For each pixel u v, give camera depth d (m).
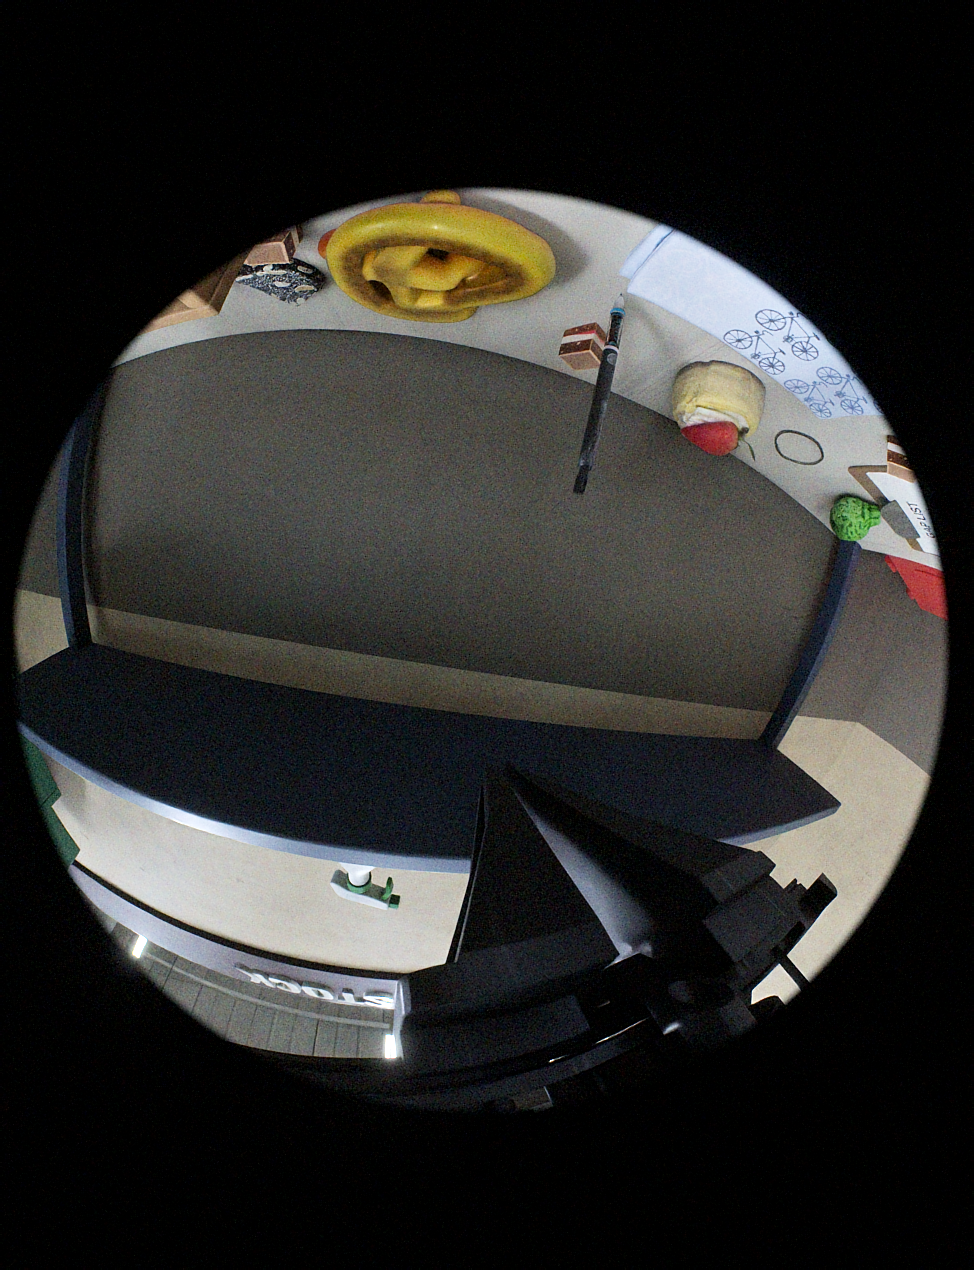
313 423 0.247
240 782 0.194
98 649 0.265
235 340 0.194
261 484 0.262
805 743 0.525
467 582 0.325
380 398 0.246
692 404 0.176
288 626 0.322
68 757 0.132
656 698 0.411
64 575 0.208
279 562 0.295
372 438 0.261
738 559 0.343
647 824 0.066
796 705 0.400
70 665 0.215
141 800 0.151
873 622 0.424
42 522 0.200
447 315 0.149
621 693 0.401
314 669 0.344
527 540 0.314
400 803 0.222
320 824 0.186
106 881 0.572
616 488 0.300
